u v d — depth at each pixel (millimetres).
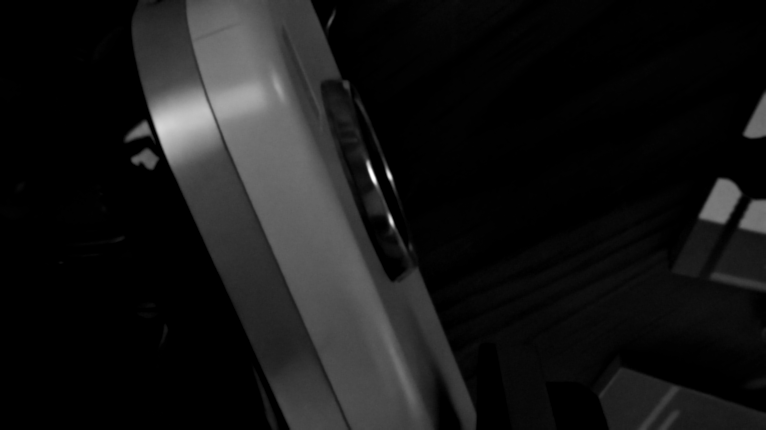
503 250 389
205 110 173
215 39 174
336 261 179
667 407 414
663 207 380
